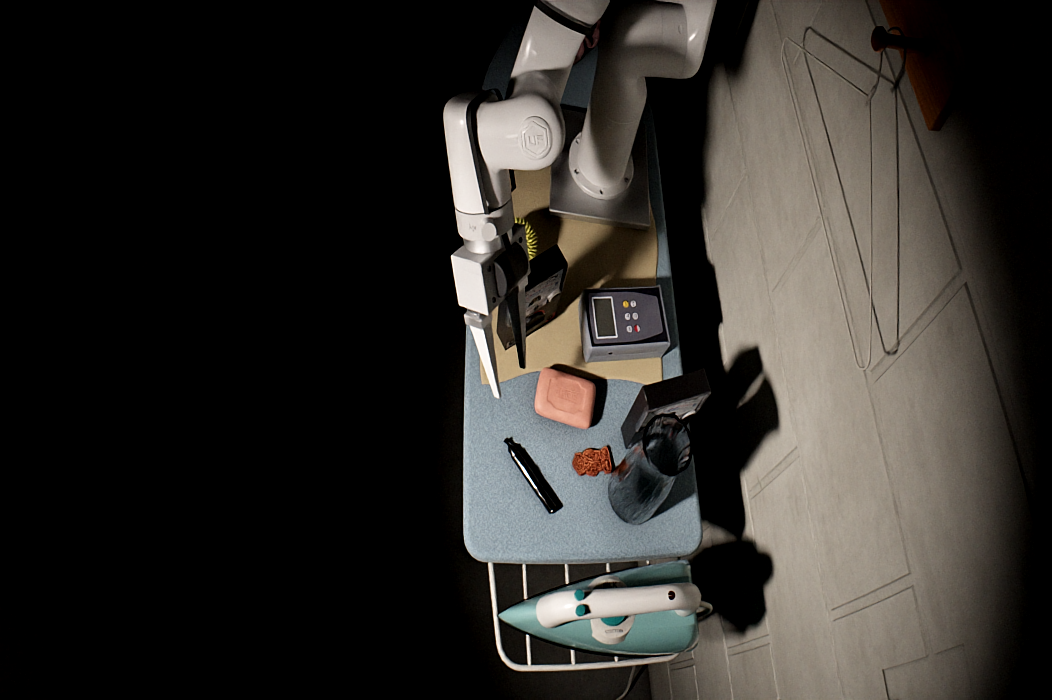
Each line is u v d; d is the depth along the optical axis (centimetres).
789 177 97.1
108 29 175.9
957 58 61.4
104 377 114.3
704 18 98.4
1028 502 44.4
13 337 100.5
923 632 52.5
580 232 110.0
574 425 87.5
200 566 101.9
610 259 108.7
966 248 58.7
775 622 80.5
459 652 119.6
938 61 64.3
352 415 146.5
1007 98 55.9
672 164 154.4
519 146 71.4
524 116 71.4
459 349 170.9
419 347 166.4
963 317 57.4
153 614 86.8
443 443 152.4
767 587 84.7
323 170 187.0
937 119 63.9
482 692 115.1
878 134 76.1
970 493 51.4
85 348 114.9
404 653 114.0
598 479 84.7
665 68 100.1
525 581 73.4
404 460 145.2
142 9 188.1
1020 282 51.0
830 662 65.8
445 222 194.0
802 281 89.4
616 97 101.9
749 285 106.0
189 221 155.2
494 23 252.3
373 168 195.1
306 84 202.9
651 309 100.1
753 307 103.5
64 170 139.0
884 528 62.5
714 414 113.5
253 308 150.7
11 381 92.9
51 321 111.8
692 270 133.6
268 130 186.3
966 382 55.3
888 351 68.2
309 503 126.9
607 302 98.4
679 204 146.4
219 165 170.8
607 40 97.2
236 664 91.9
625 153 111.0
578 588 70.6
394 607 120.3
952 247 60.7
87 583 79.3
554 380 89.6
